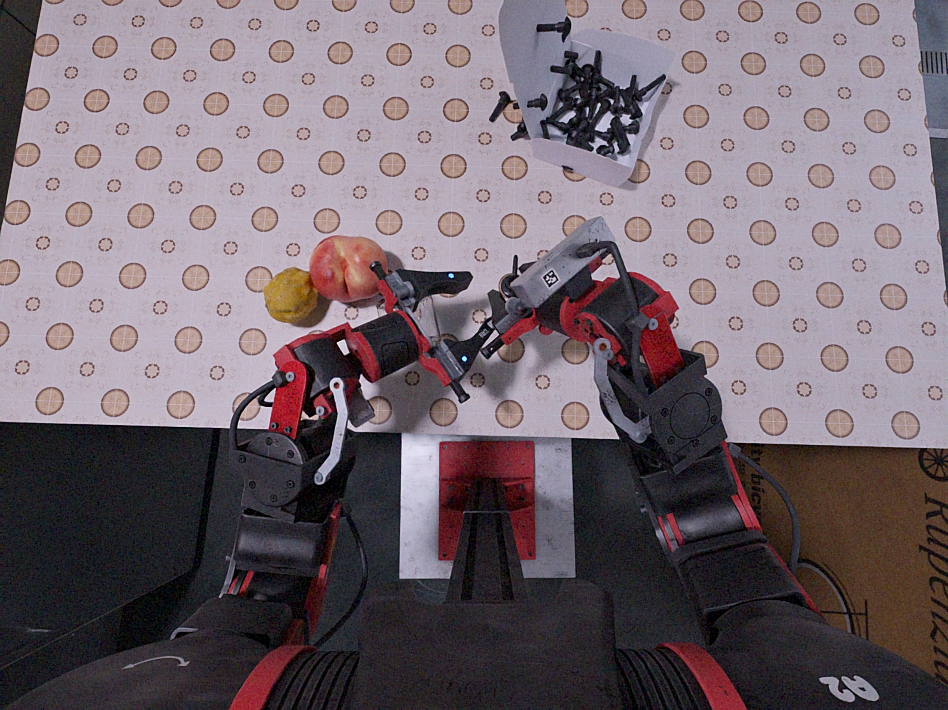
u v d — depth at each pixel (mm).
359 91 606
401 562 855
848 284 571
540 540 861
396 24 619
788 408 550
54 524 839
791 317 565
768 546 309
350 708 157
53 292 569
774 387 553
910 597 753
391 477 1337
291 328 563
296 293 509
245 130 598
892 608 784
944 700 170
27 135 597
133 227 580
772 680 179
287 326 563
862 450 868
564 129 576
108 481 954
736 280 571
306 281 519
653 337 301
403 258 575
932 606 716
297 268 529
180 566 1204
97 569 941
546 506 869
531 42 484
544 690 159
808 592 984
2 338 561
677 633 1280
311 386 352
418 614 221
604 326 310
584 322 324
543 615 219
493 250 576
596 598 238
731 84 608
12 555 767
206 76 609
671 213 583
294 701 168
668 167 592
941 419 548
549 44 521
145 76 608
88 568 919
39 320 564
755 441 545
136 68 610
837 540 914
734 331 563
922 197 586
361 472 1339
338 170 591
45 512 820
